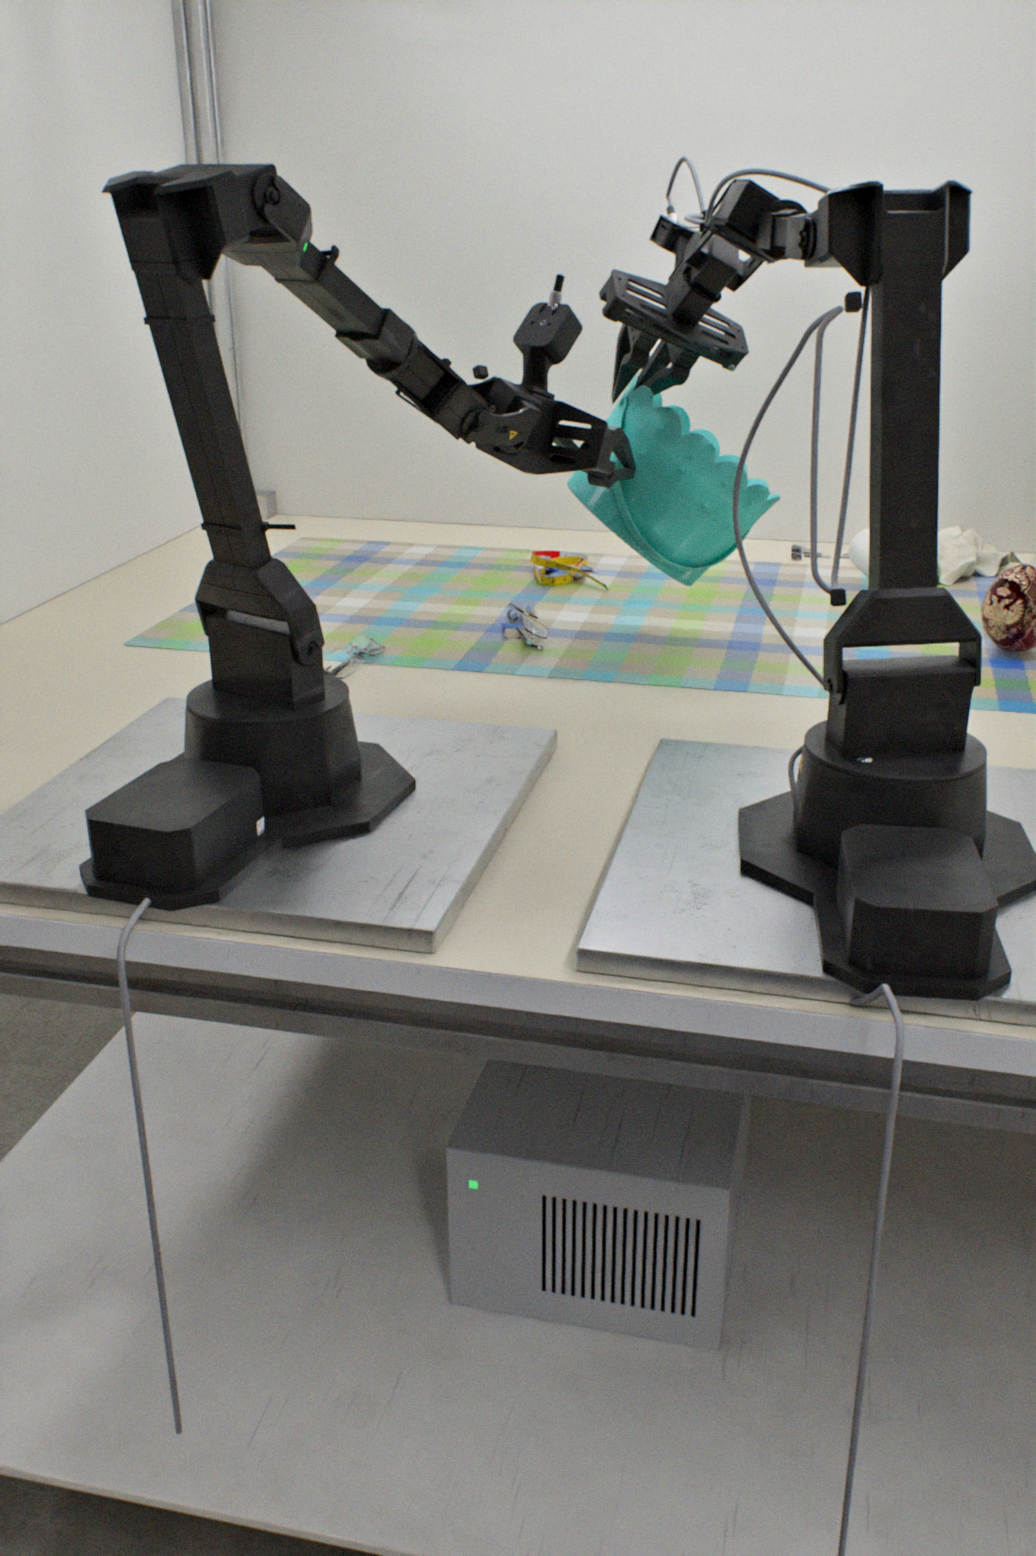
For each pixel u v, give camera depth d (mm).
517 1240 1396
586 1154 1362
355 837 1027
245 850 987
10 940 964
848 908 852
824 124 1752
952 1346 1398
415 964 896
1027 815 1062
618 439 1225
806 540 1950
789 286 1831
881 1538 1202
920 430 920
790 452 1910
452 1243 1417
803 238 956
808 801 965
